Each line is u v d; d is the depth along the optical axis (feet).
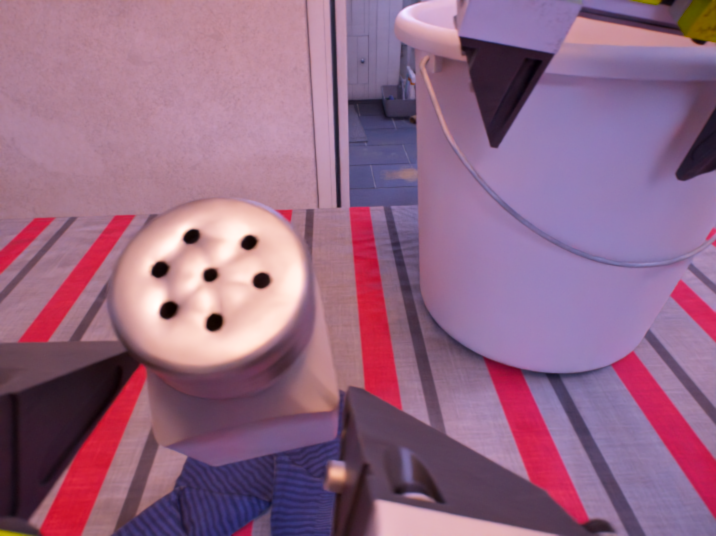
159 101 3.041
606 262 1.027
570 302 1.163
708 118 0.783
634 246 1.046
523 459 1.156
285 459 1.080
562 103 0.888
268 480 1.104
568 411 1.271
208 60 2.917
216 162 3.296
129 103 3.039
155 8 2.743
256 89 3.030
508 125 0.764
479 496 0.226
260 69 2.962
